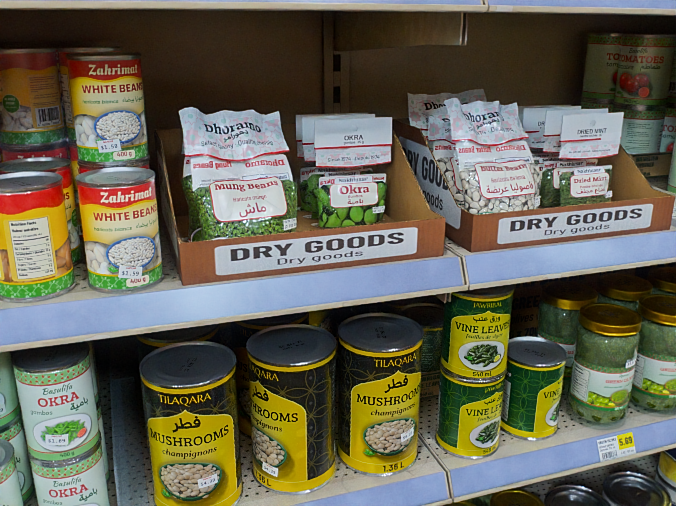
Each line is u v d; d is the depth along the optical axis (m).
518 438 0.932
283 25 1.067
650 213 0.854
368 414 0.828
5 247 0.622
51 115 0.783
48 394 0.670
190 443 0.740
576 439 0.931
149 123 1.047
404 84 1.164
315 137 0.819
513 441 0.926
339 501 0.817
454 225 0.815
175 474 0.754
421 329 0.850
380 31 0.911
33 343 0.620
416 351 0.821
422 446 0.915
